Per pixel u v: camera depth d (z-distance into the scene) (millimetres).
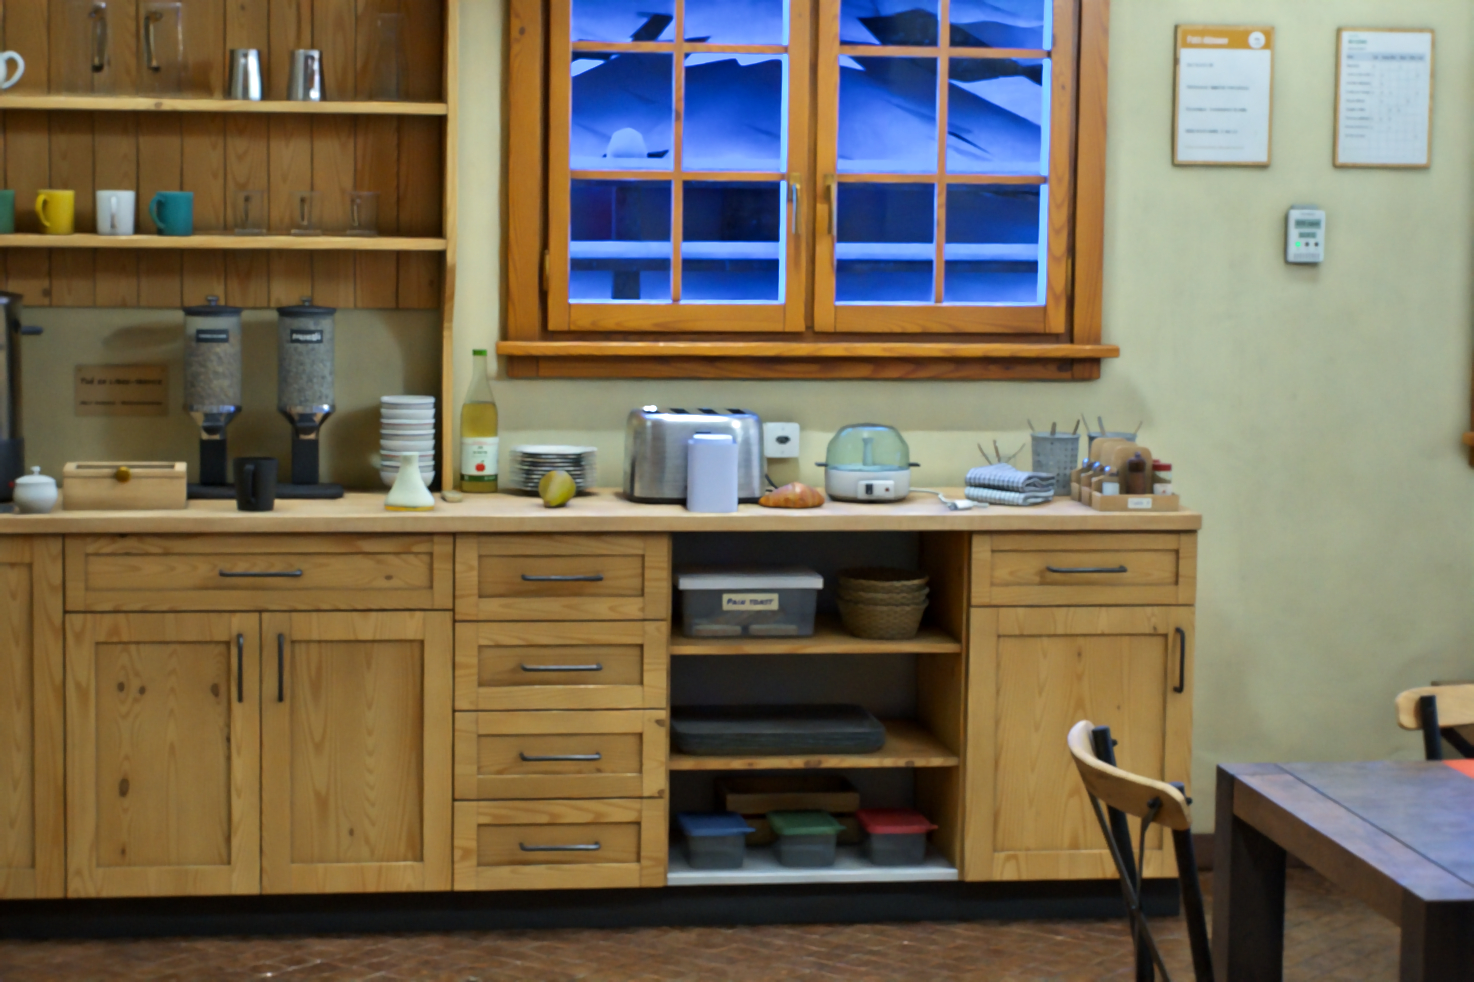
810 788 7656
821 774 7677
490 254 7454
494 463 7376
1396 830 4519
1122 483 7257
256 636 6944
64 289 7317
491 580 7009
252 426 7419
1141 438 7710
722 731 7292
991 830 7212
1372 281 7750
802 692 7650
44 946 6947
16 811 6919
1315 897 7562
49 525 6835
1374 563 7822
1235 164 7662
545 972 6787
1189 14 7622
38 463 7361
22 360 7333
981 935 7156
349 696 6993
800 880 7185
